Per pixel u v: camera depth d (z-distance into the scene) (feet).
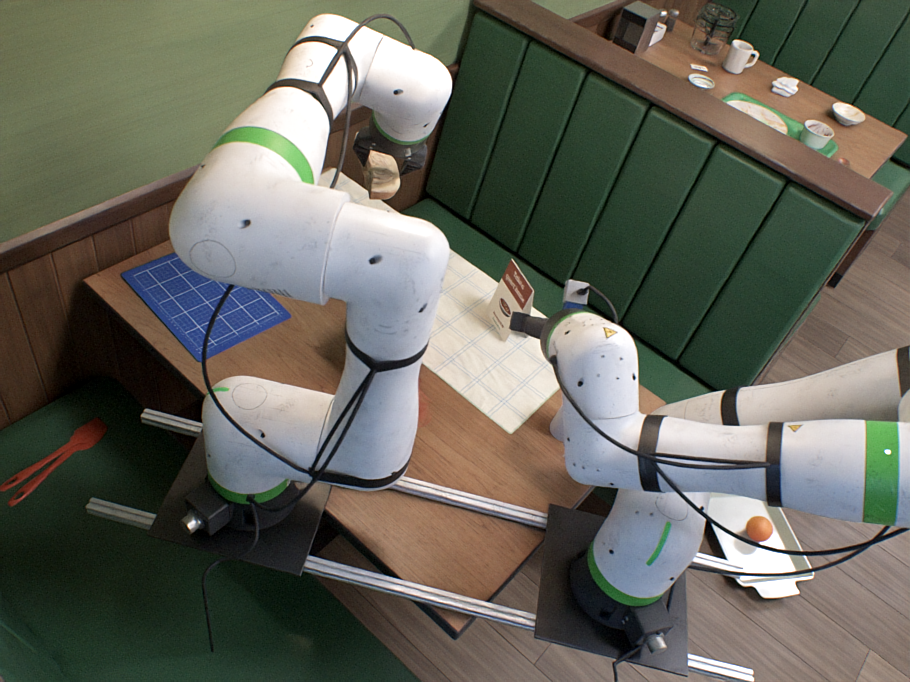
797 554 3.175
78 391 5.648
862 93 10.420
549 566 4.191
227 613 4.705
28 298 4.971
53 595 4.592
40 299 5.052
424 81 3.597
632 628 3.875
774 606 7.130
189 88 5.005
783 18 10.672
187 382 4.732
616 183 6.599
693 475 3.203
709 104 6.131
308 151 2.884
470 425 4.871
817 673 6.742
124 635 4.506
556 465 4.775
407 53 3.609
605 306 7.136
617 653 3.918
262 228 2.505
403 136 3.916
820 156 5.869
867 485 2.849
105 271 5.217
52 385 5.594
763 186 5.827
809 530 7.803
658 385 6.709
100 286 5.117
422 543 4.248
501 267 7.428
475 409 4.967
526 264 7.563
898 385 3.274
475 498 4.429
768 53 10.968
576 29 6.664
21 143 4.319
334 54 3.377
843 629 7.089
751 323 6.307
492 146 7.265
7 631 3.466
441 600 3.969
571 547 4.296
